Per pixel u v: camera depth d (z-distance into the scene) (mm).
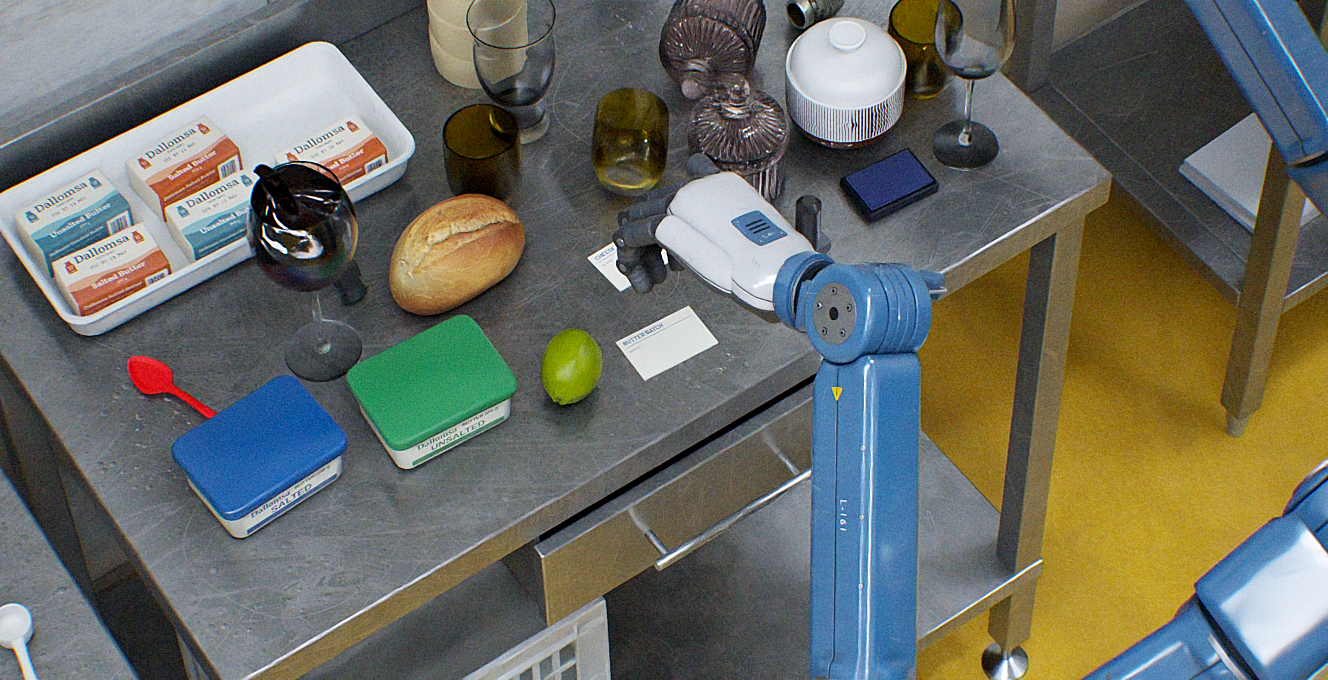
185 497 2552
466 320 2609
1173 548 3558
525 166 2811
